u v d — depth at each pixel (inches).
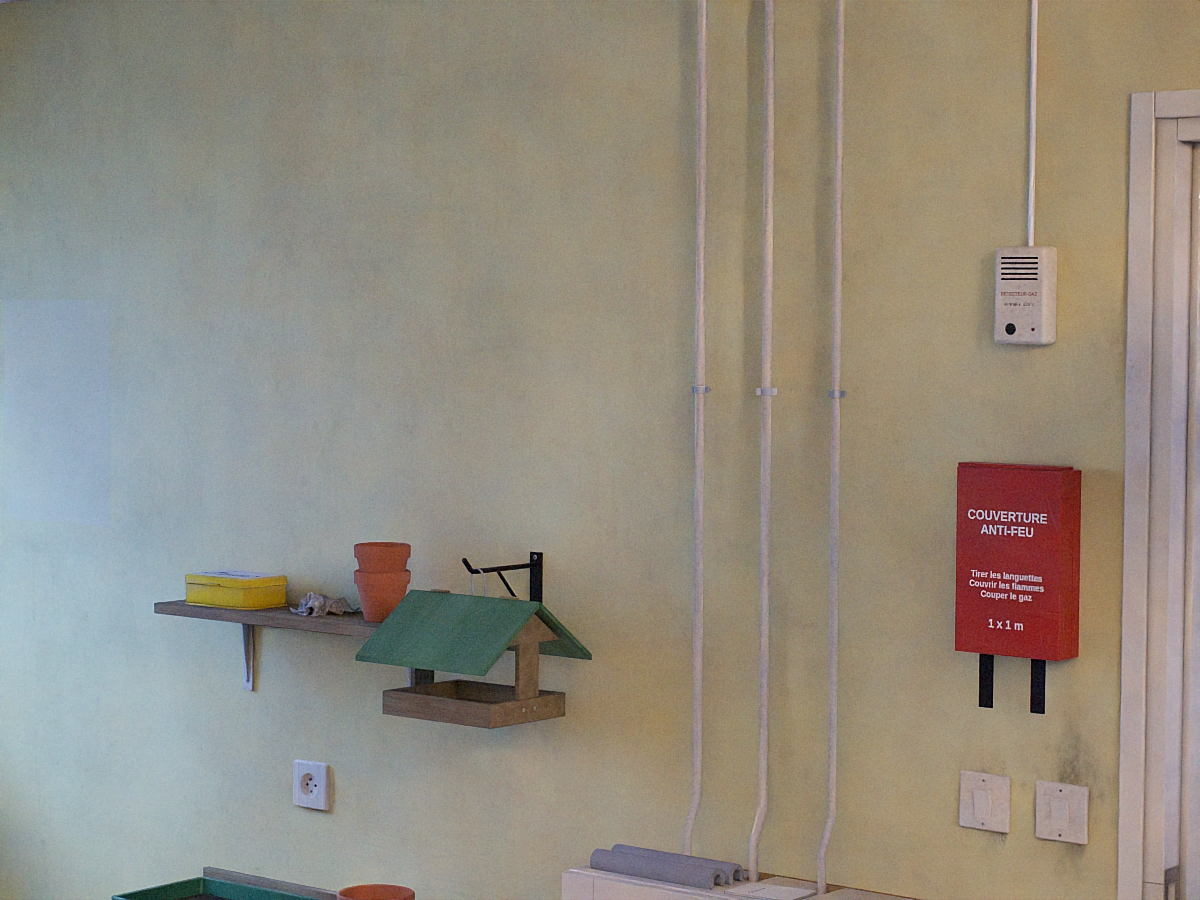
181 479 190.48
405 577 173.60
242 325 186.04
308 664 183.42
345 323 179.97
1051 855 148.43
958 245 150.51
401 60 175.89
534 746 171.23
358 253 178.97
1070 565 145.77
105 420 195.20
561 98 167.71
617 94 164.97
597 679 167.82
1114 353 144.80
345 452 180.45
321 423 181.73
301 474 183.09
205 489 189.00
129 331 193.21
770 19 156.38
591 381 167.15
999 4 148.28
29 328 200.00
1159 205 142.81
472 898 175.02
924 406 152.31
